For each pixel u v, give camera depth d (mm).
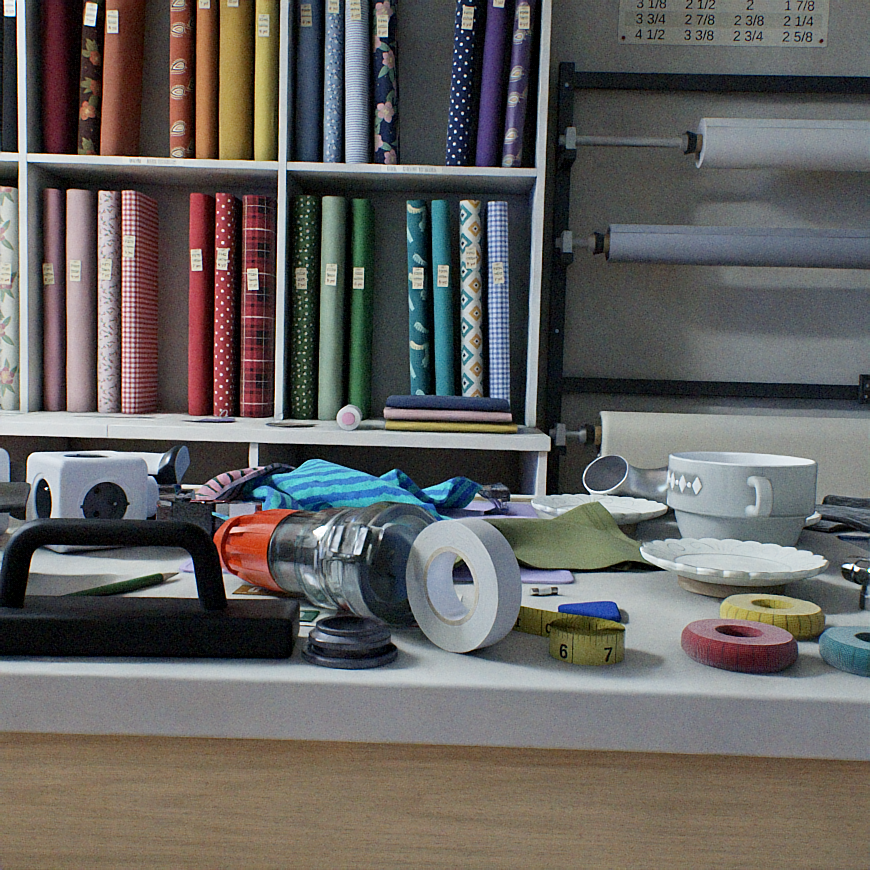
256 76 2572
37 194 2618
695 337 2881
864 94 2826
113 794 605
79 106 2612
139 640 542
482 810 602
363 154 2577
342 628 573
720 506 832
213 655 545
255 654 546
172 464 896
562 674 536
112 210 2623
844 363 2881
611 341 2885
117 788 604
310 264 2603
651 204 2856
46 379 2654
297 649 568
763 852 602
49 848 608
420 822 603
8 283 2629
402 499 949
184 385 2873
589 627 581
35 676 518
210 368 2675
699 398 2894
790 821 600
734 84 2772
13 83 2569
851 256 2601
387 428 2310
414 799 602
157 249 2764
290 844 605
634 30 2820
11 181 2837
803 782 598
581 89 2835
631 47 2825
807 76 2768
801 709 514
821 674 552
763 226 2856
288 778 602
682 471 858
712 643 556
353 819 604
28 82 2549
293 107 2628
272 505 949
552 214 2861
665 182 2851
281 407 2584
